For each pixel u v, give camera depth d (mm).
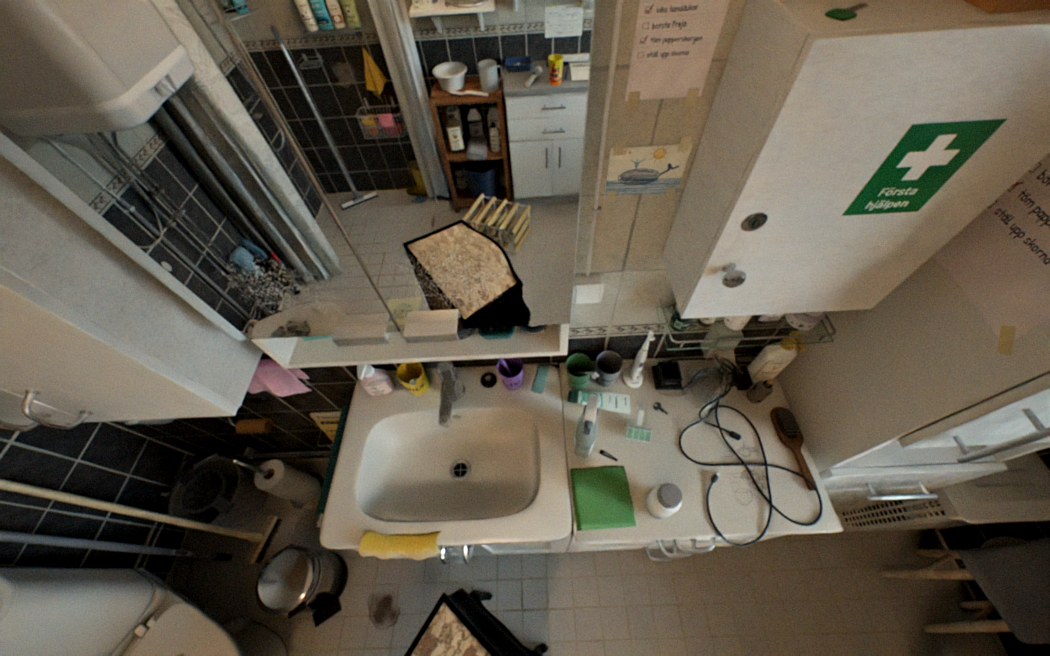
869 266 609
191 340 700
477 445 1171
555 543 1112
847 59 366
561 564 1606
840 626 1454
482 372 1158
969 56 367
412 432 1178
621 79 525
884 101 400
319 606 1487
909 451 980
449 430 1183
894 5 386
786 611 1486
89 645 1098
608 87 525
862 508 1517
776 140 431
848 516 1596
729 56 500
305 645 1495
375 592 1580
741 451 999
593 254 798
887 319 785
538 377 1111
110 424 1454
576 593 1548
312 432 1600
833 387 939
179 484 1622
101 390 683
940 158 455
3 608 917
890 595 1499
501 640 970
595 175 646
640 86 531
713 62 512
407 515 1060
